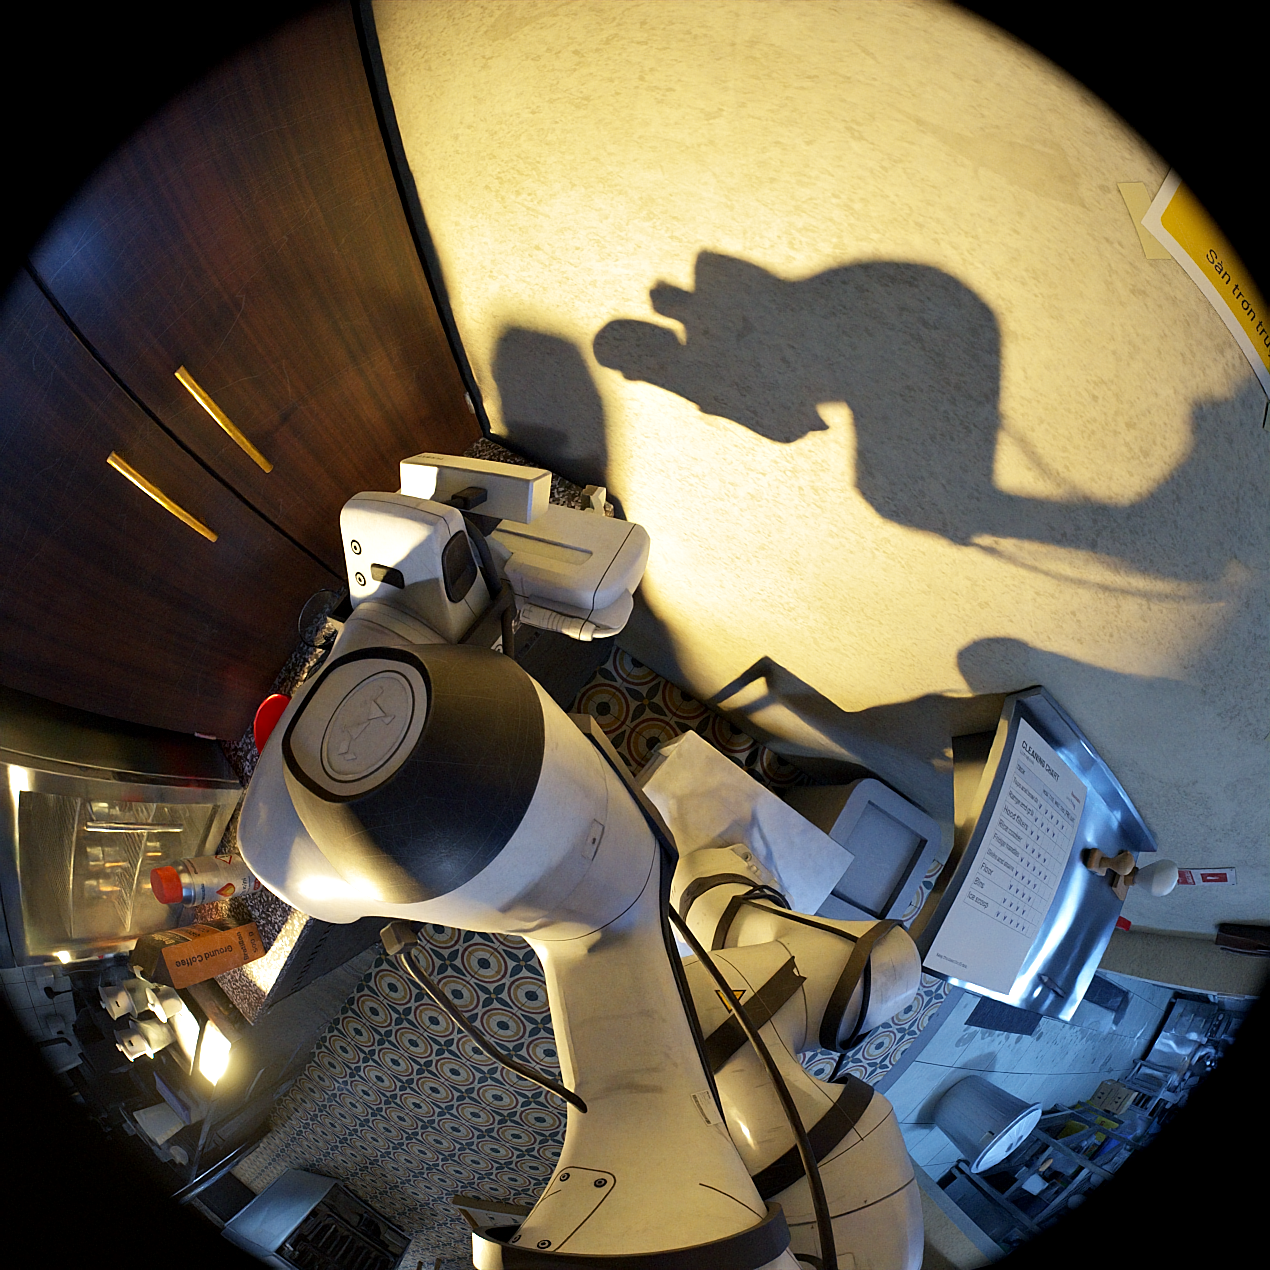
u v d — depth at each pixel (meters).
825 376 0.238
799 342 0.226
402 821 0.080
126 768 0.215
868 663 0.519
